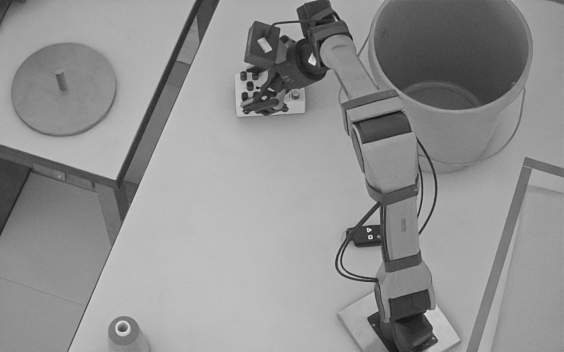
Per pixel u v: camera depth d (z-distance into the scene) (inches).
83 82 102.96
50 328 127.75
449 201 97.94
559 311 94.09
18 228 132.28
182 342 93.55
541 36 103.89
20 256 130.99
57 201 133.49
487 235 96.74
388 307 87.66
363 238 96.09
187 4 106.44
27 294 129.27
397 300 87.80
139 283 95.49
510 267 95.56
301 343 93.42
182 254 96.41
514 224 97.07
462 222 97.21
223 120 101.03
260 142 100.19
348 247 96.49
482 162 99.26
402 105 83.48
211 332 93.85
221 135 100.48
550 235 96.60
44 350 126.80
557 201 97.74
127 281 95.56
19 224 132.46
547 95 101.63
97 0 106.73
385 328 91.61
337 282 95.34
